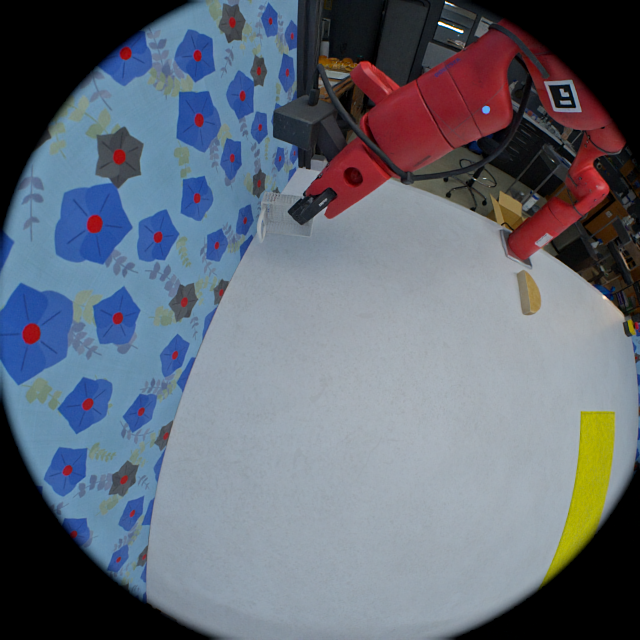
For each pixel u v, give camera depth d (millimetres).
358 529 262
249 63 186
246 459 291
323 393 343
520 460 315
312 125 156
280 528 253
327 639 149
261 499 269
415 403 350
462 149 2300
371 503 281
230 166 274
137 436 209
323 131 173
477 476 304
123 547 135
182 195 208
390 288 428
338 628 166
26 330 67
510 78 1302
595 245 1408
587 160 207
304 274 420
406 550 248
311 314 391
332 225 475
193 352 330
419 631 153
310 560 234
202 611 147
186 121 159
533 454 320
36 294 74
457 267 472
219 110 195
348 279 426
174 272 240
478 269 479
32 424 65
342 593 207
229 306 381
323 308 398
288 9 158
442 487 296
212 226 290
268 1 118
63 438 96
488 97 80
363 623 173
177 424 294
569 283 533
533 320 446
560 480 291
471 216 559
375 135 144
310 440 314
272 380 342
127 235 153
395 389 356
